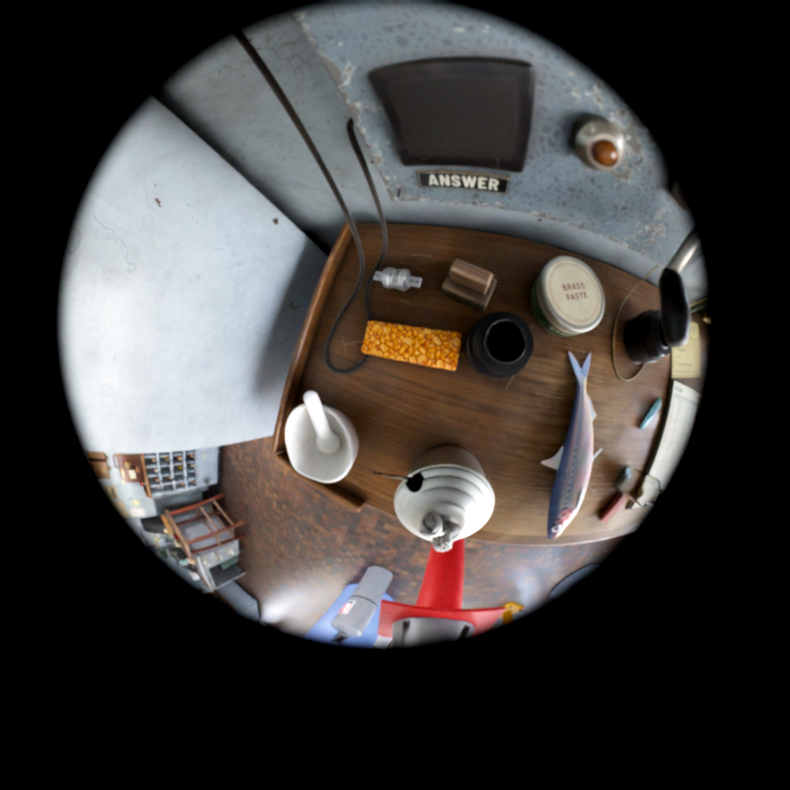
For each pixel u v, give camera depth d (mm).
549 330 192
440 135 59
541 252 221
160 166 99
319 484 215
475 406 207
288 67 76
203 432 231
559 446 155
